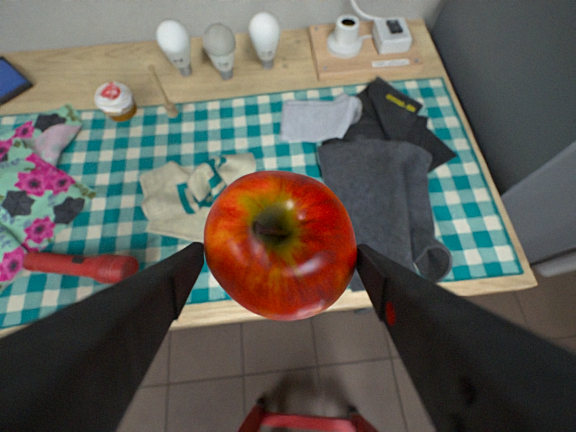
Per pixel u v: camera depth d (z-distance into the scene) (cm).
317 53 63.4
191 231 49.5
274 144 56.4
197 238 49.0
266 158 55.2
